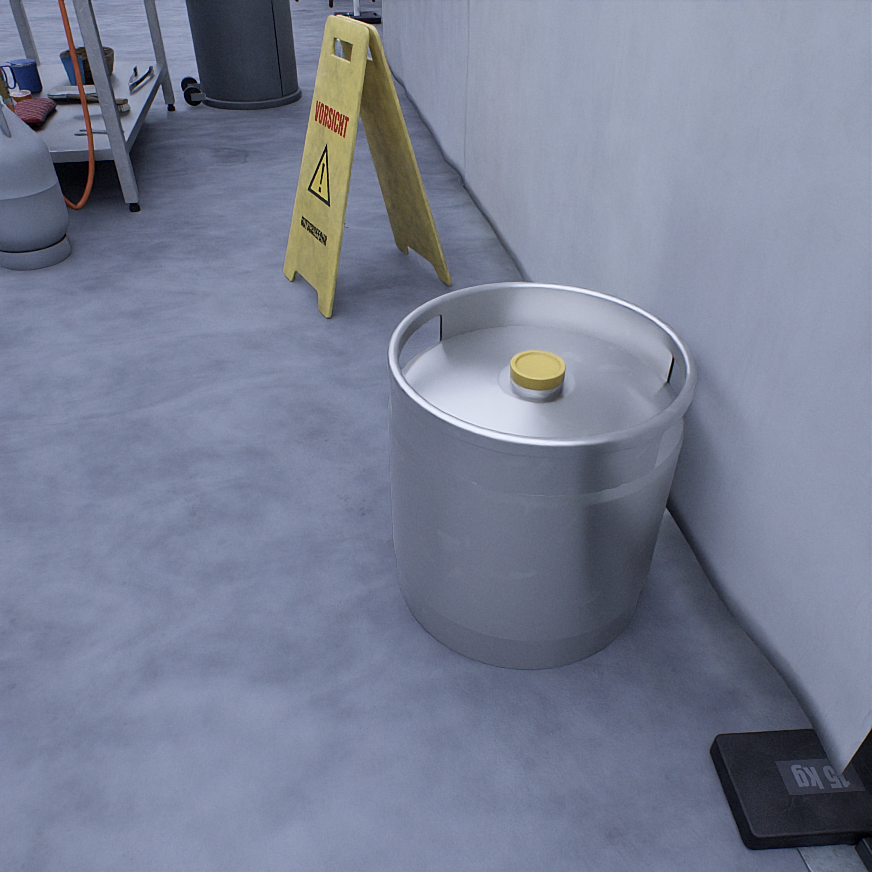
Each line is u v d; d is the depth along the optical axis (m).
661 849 0.824
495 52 1.751
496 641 0.975
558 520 0.826
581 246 1.348
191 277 1.963
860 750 0.877
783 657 0.875
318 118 1.722
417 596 1.027
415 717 0.950
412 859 0.814
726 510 0.950
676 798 0.869
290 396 1.524
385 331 1.739
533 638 0.957
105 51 3.026
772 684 0.991
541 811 0.856
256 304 1.843
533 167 1.570
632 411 0.906
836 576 0.758
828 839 0.810
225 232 2.205
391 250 2.107
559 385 0.917
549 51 1.399
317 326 1.757
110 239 2.159
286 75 3.342
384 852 0.820
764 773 0.854
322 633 1.053
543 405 0.898
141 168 2.667
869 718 0.729
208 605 1.092
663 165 1.016
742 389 0.887
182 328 1.746
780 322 0.801
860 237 0.673
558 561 0.868
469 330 1.085
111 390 1.538
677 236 1.001
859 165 0.664
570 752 0.913
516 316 1.091
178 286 1.920
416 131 3.057
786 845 0.813
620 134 1.137
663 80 0.990
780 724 0.945
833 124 0.689
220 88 3.281
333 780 0.884
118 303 1.844
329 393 1.533
